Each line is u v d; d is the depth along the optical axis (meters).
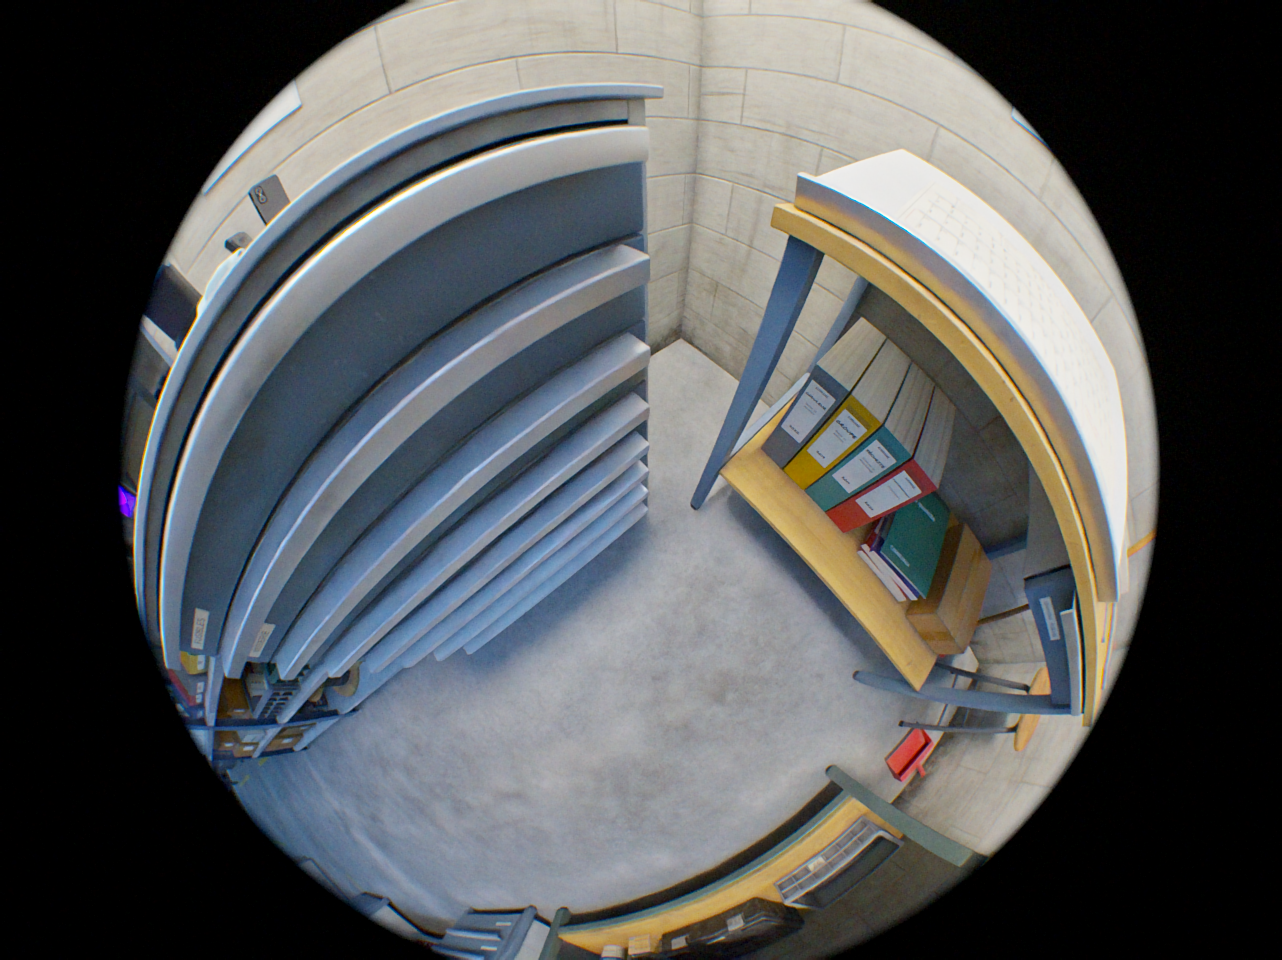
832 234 0.161
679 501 1.028
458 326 0.157
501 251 0.138
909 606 0.515
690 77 0.289
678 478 1.063
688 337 1.309
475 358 0.153
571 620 0.871
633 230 0.186
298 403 0.093
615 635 0.851
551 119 0.087
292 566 0.109
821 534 0.619
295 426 0.097
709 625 0.854
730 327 1.059
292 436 0.098
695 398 1.204
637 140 0.097
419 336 0.140
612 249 0.188
